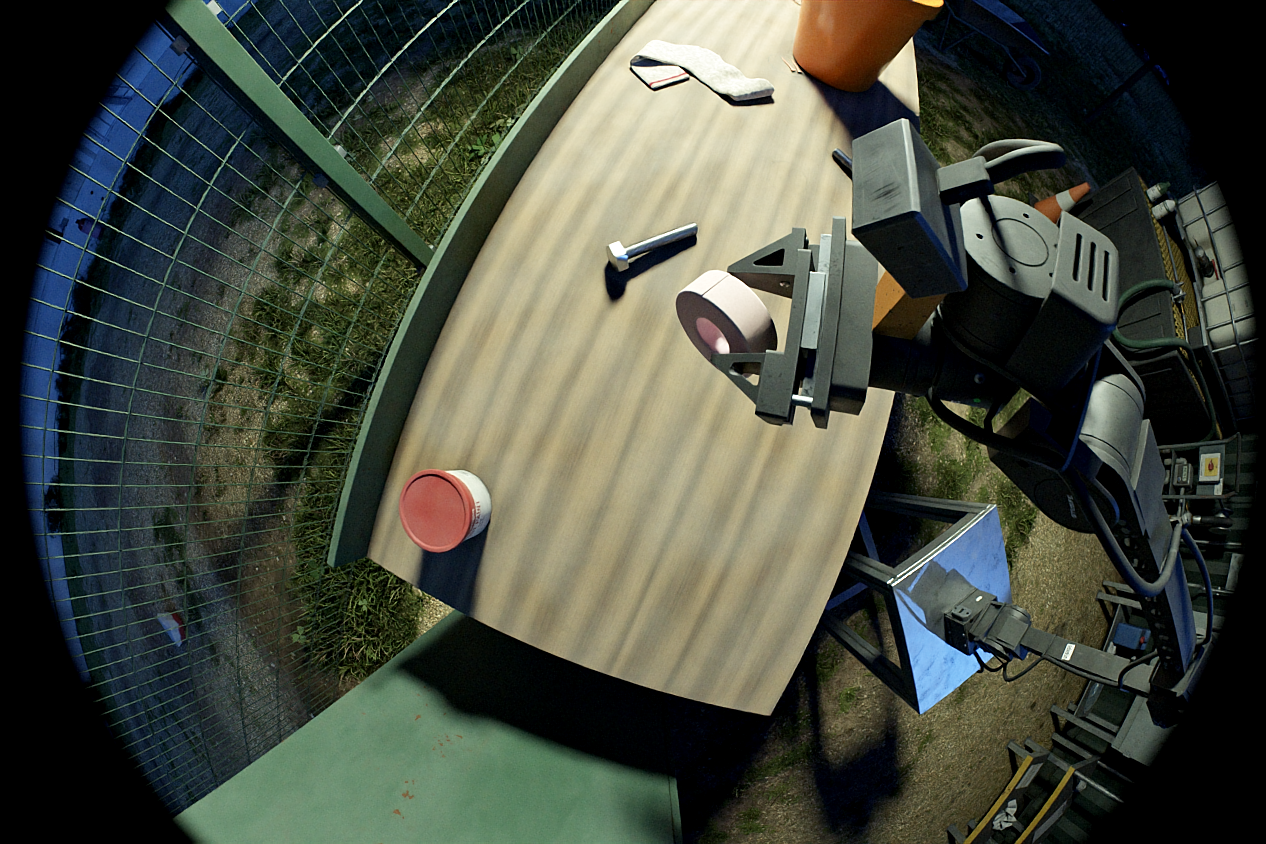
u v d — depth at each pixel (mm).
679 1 622
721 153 562
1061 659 282
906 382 175
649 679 475
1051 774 964
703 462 509
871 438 511
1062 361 95
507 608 486
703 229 545
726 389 519
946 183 87
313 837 185
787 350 184
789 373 182
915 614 581
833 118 577
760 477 506
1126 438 93
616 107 575
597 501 503
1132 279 922
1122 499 92
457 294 533
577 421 515
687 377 521
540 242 543
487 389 520
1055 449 109
